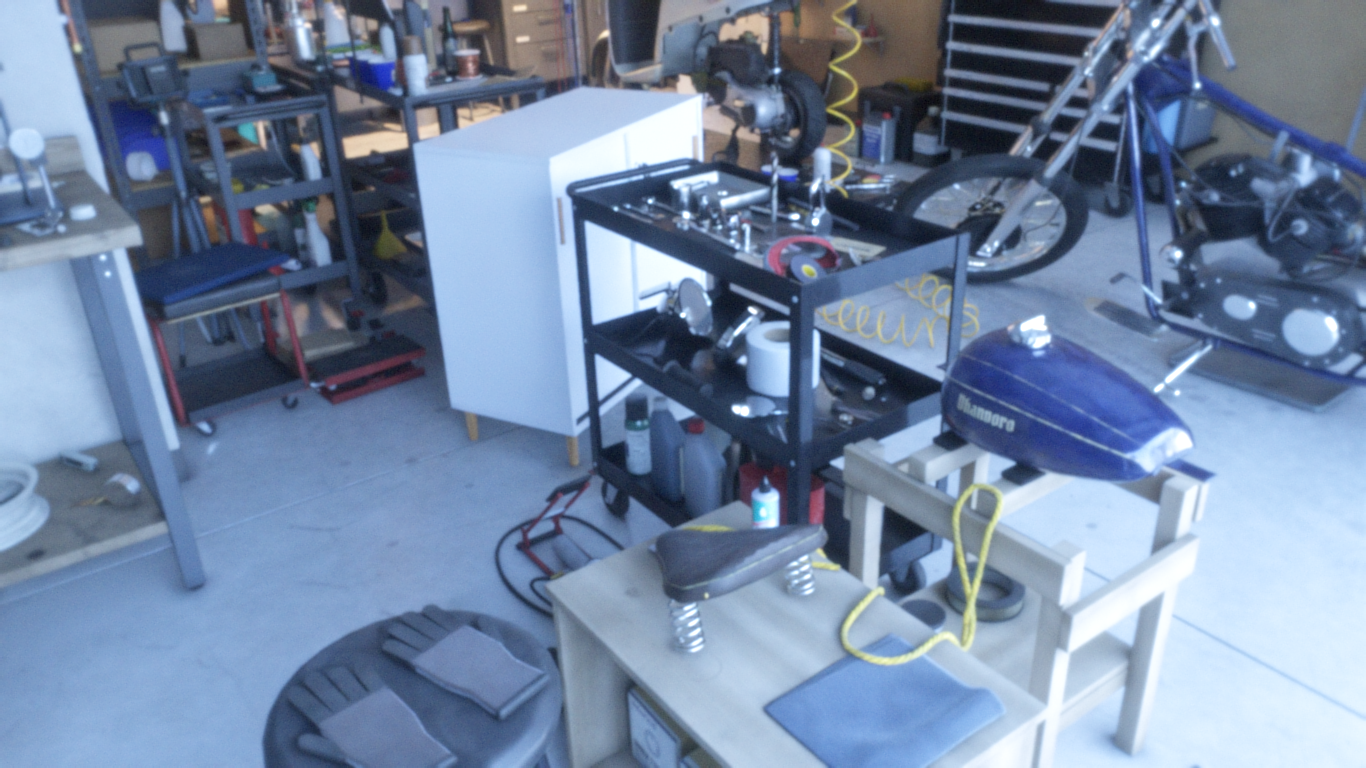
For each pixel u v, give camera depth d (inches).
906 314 149.88
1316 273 114.17
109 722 82.52
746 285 74.84
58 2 179.58
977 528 64.19
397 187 143.65
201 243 140.54
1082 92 180.13
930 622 75.42
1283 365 118.94
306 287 166.37
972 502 81.16
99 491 98.75
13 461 96.97
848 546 89.04
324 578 98.41
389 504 109.60
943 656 59.47
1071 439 60.60
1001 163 137.75
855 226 85.48
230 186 135.20
